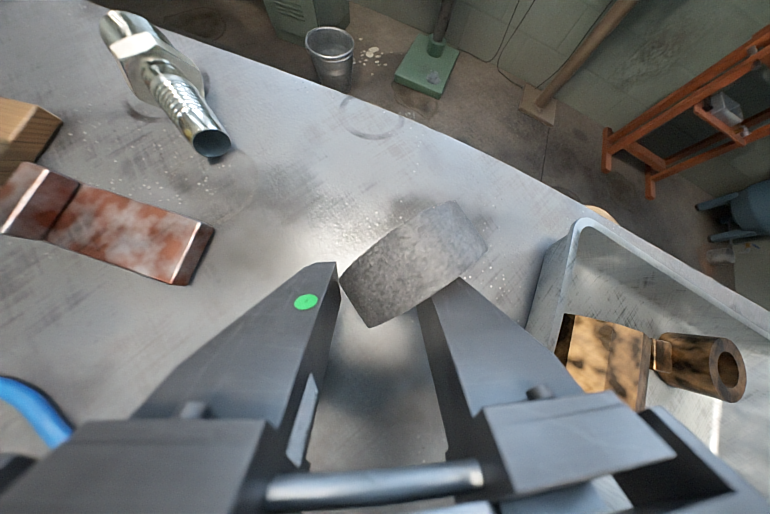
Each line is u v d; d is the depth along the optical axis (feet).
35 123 0.389
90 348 0.368
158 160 0.454
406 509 0.411
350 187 0.520
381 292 0.249
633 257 0.484
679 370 0.514
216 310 0.423
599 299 0.578
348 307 0.470
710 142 3.976
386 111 0.579
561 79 4.016
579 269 0.584
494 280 0.538
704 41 3.182
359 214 0.511
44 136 0.406
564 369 0.164
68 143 0.425
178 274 0.383
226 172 0.477
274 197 0.485
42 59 0.446
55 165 0.412
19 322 0.352
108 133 0.444
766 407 0.504
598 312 0.570
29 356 0.346
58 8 0.477
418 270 0.234
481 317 0.220
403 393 0.456
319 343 0.214
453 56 4.426
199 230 0.403
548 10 3.629
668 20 3.148
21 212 0.308
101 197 0.375
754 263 4.838
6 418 0.322
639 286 0.564
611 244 0.481
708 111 3.349
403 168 0.553
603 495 0.396
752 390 0.536
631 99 4.393
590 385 0.398
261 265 0.455
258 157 0.496
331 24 3.834
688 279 0.674
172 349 0.395
